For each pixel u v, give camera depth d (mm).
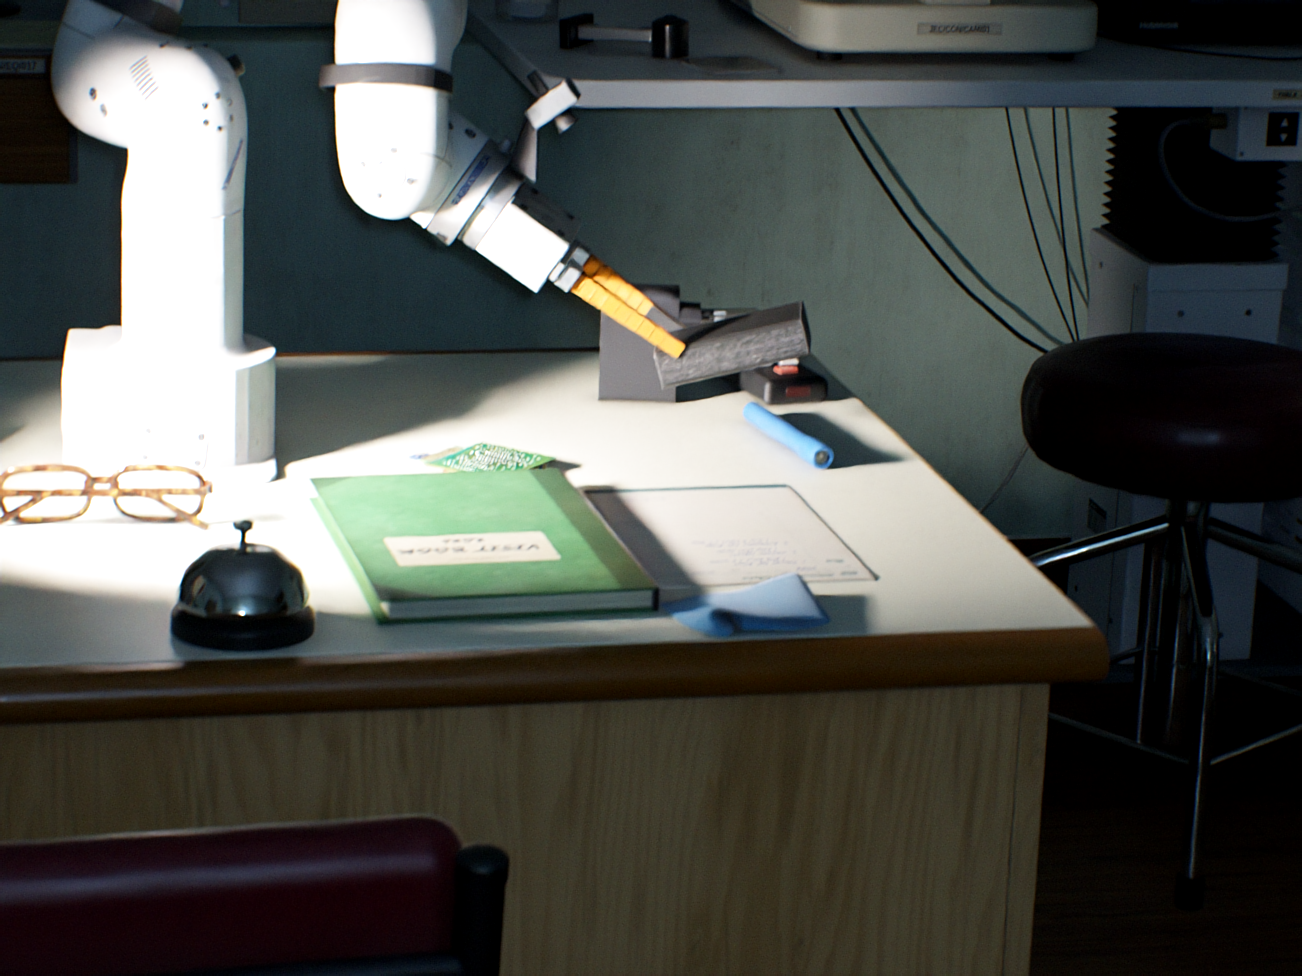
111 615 2100
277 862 1491
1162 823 3893
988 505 4178
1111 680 4040
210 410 2361
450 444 2484
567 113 2472
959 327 4389
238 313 2389
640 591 2144
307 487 2369
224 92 2330
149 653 2038
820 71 3582
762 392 2613
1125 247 4014
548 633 2101
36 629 2070
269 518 2299
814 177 4291
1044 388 3662
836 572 2233
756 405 2559
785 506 2367
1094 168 4369
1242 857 3808
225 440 2372
